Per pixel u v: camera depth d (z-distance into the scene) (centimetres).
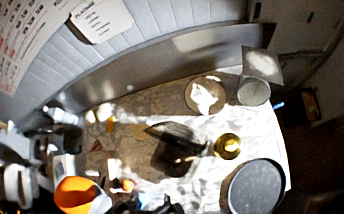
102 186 60.4
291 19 29.1
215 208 42.8
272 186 37.1
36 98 62.8
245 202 39.2
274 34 41.8
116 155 66.6
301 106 74.7
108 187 60.9
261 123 49.3
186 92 58.4
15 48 23.1
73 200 18.5
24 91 50.8
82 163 72.4
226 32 42.2
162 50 50.2
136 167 60.8
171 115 65.2
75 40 38.2
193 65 62.0
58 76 53.3
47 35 28.8
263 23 34.7
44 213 84.0
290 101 94.5
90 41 41.6
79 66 52.5
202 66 63.3
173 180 53.4
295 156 92.3
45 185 79.9
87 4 25.4
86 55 47.7
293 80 94.9
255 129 49.6
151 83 72.3
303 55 50.2
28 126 93.7
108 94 74.9
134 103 75.0
